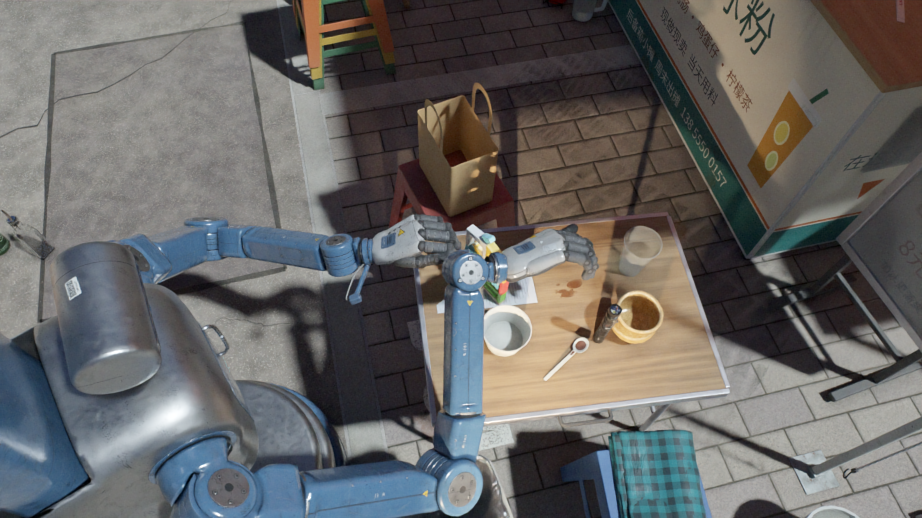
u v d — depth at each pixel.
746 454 2.023
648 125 2.697
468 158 2.013
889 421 2.085
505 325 1.620
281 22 2.962
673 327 1.638
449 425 1.332
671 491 1.618
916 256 1.820
